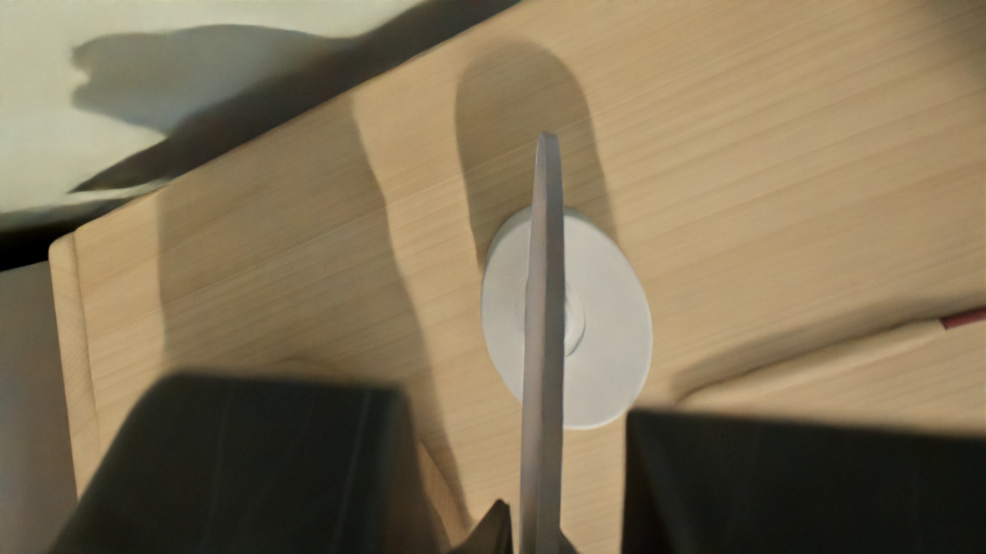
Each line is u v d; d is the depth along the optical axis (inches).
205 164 9.15
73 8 4.99
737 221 6.58
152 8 5.57
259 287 8.44
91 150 8.96
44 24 5.04
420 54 8.25
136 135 9.20
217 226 8.85
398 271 7.79
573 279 6.06
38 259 16.33
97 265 9.49
